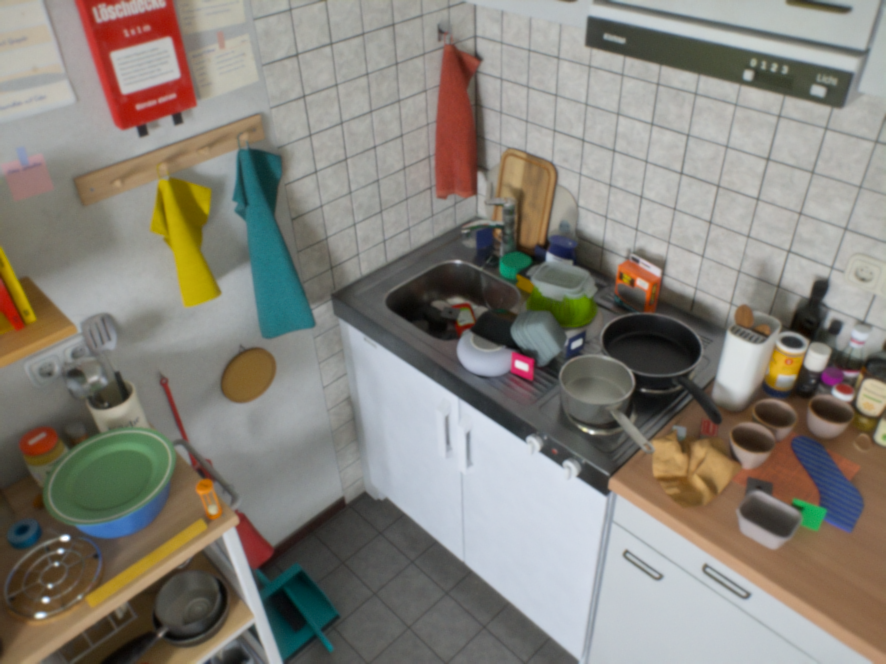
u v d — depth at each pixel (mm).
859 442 1609
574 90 1930
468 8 2029
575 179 2070
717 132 1692
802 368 1686
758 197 1694
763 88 1220
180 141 1593
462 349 1838
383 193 2106
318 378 2249
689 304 1981
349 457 2536
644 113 1809
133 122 1476
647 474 1563
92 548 1502
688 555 1514
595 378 1764
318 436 2369
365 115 1936
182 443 1826
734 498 1505
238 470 2175
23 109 1354
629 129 1862
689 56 1288
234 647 1973
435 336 2178
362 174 2017
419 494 2330
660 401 1730
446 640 2228
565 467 1619
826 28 1134
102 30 1359
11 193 1406
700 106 1693
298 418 2263
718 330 1924
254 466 2216
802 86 1174
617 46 1383
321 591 2321
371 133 1977
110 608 1421
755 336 1586
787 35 1203
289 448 2294
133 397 1655
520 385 1800
